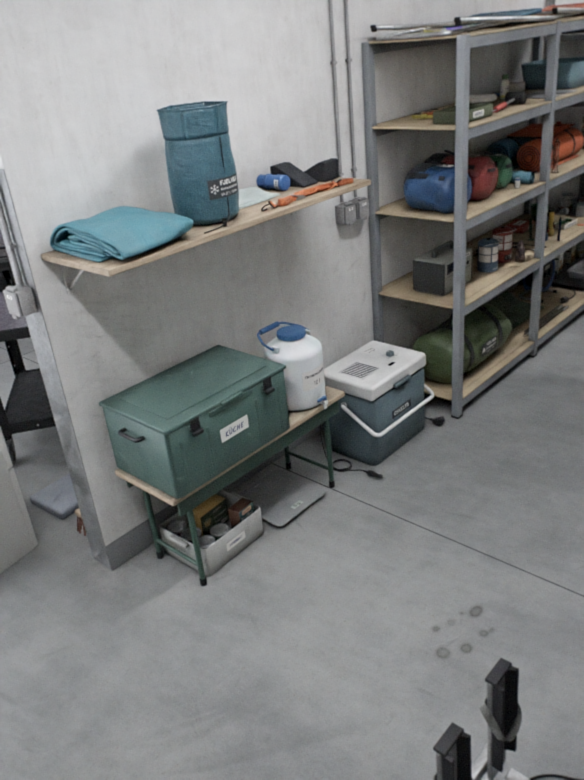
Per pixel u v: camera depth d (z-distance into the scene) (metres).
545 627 2.290
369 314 3.588
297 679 2.196
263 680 2.204
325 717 2.067
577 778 1.822
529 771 1.867
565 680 2.106
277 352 2.706
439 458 3.208
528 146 3.738
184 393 2.425
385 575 2.569
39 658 2.365
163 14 2.297
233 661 2.281
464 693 2.097
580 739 1.934
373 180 3.271
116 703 2.177
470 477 3.057
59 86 2.099
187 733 2.061
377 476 3.100
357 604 2.454
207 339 2.796
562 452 3.163
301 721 2.062
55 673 2.302
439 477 3.078
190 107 2.313
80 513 2.741
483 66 3.813
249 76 2.627
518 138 3.931
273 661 2.266
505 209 3.329
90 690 2.229
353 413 3.139
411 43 3.242
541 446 3.221
